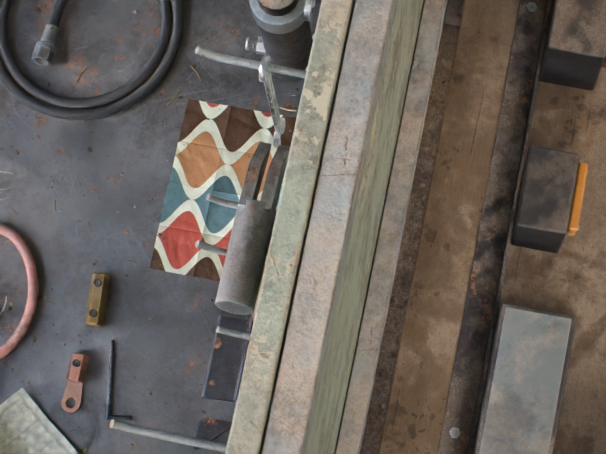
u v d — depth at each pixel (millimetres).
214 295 1931
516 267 1925
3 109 2005
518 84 1974
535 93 1928
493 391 1814
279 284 984
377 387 2753
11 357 1929
